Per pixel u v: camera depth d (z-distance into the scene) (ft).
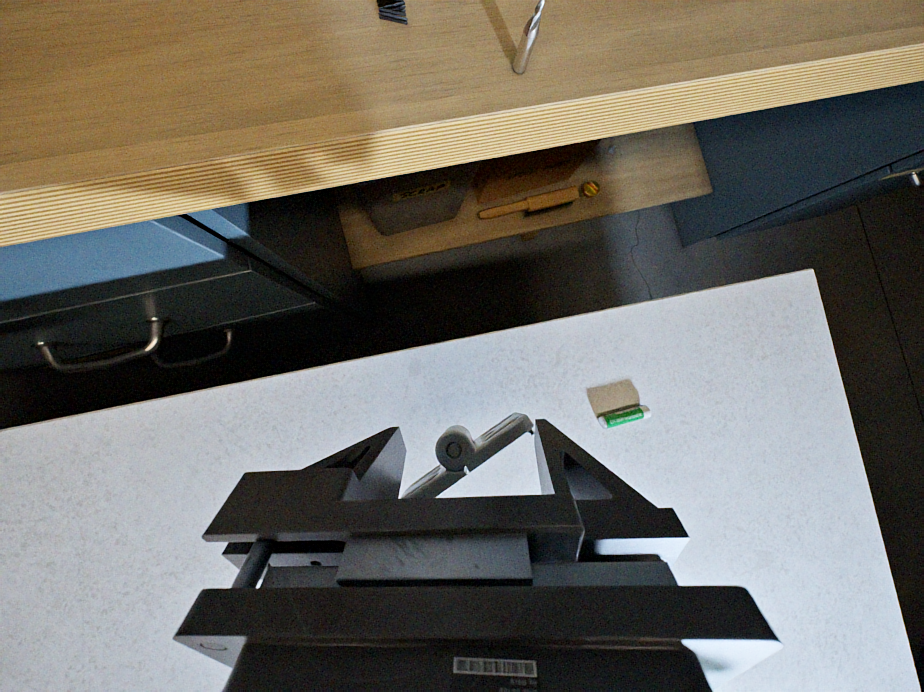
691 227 3.564
